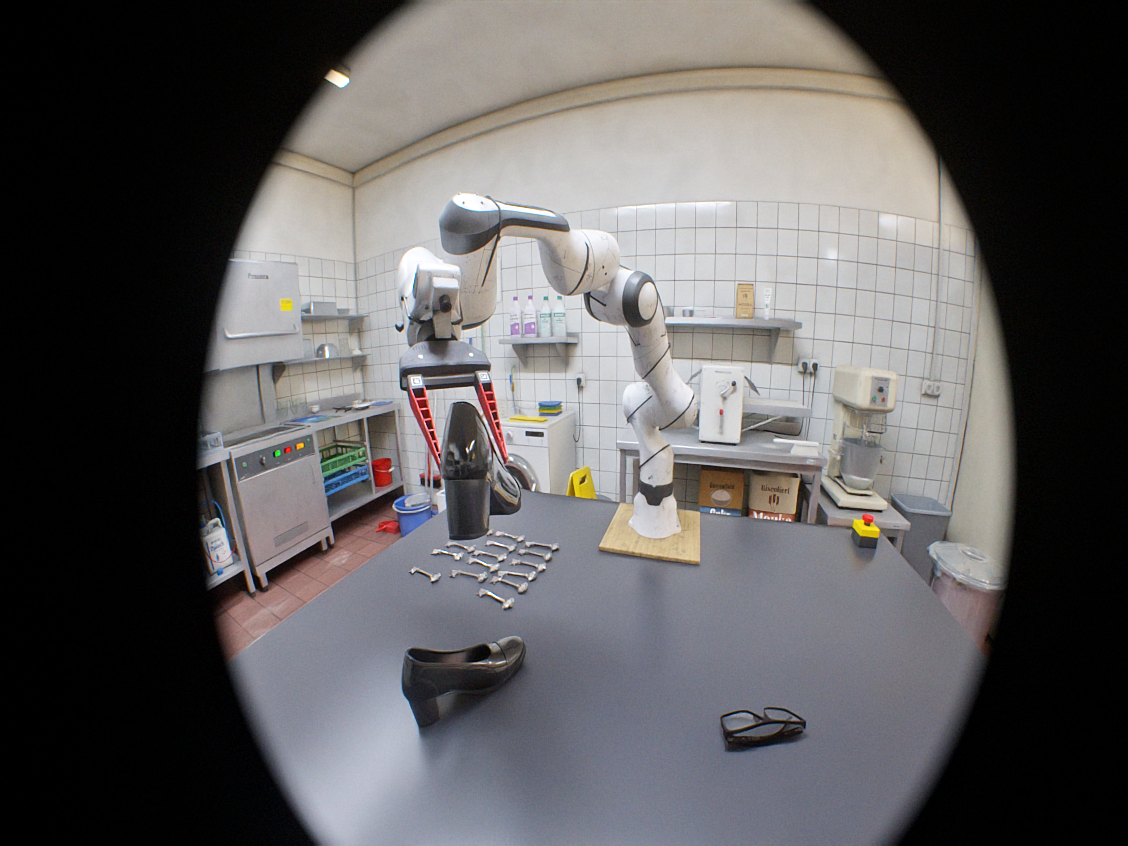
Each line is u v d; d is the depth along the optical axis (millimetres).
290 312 2027
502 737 514
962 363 1905
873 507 1871
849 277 2053
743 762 472
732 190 2159
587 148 2355
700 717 549
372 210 2981
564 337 2467
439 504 2776
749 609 794
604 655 681
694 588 877
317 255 2729
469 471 333
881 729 477
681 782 453
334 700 526
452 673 539
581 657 676
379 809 385
